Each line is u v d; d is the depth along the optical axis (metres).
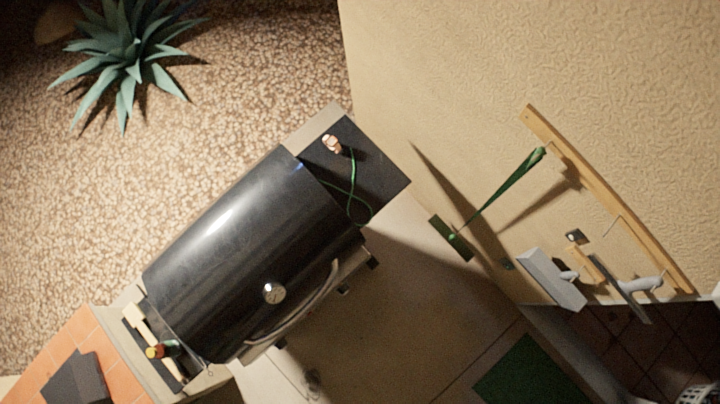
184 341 1.182
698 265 0.716
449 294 2.243
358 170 1.511
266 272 1.235
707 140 0.518
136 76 2.173
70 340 1.329
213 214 1.284
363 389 2.135
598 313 2.199
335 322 2.217
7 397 1.263
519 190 1.215
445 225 2.046
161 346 1.233
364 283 2.262
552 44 0.676
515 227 1.447
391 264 2.283
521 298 2.036
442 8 0.859
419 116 1.432
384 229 2.325
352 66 1.589
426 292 2.247
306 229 1.255
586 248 1.107
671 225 0.723
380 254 2.296
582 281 1.280
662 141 0.608
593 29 0.573
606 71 0.614
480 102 1.036
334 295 2.250
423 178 1.935
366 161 1.518
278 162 1.307
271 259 1.234
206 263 1.215
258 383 2.144
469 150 1.305
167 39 2.433
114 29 2.351
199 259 1.221
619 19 0.516
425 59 1.098
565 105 0.770
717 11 0.370
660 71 0.517
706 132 0.511
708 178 0.562
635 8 0.478
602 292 1.205
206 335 1.201
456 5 0.812
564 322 2.191
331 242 1.295
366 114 1.916
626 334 2.165
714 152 0.519
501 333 2.190
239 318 1.229
